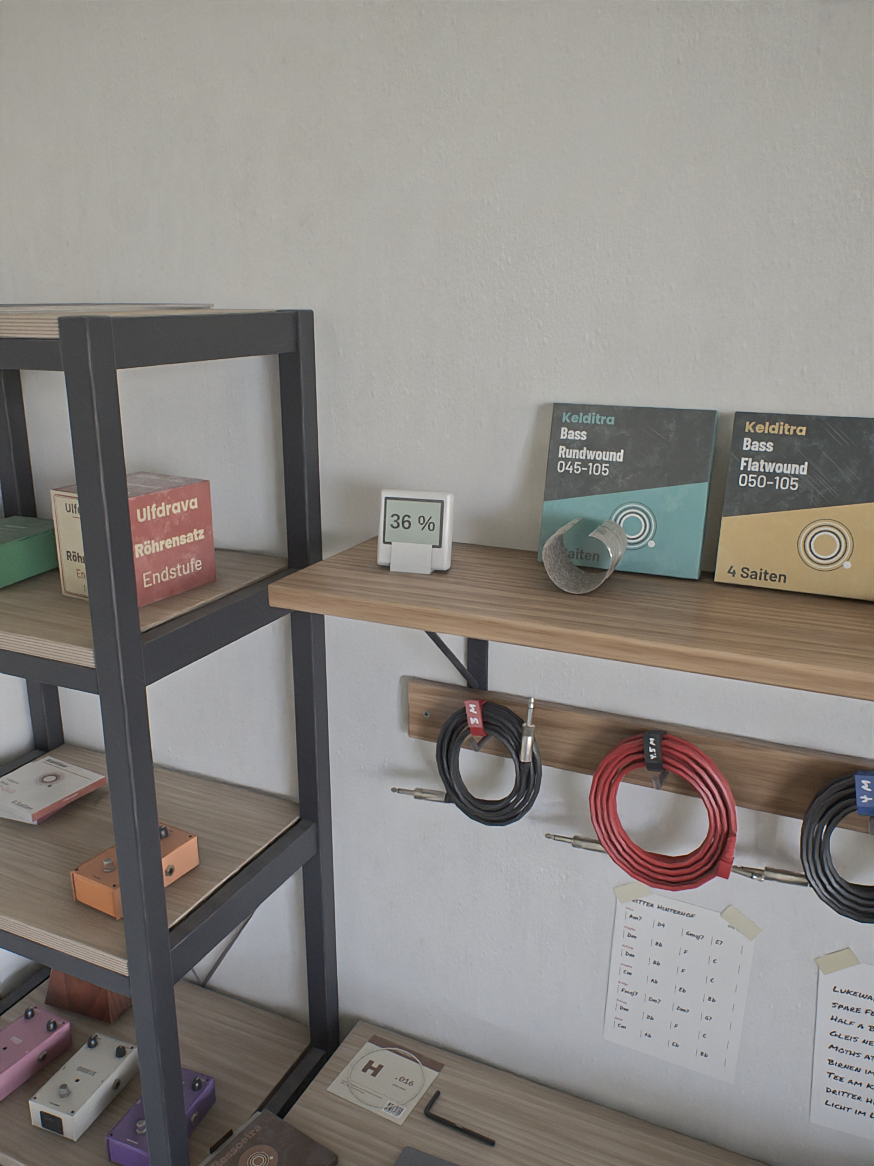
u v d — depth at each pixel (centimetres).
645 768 99.9
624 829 105.0
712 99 83.1
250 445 113.2
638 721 99.6
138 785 87.3
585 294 92.0
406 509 92.7
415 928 121.4
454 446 102.0
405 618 83.8
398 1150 108.3
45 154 115.1
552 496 94.6
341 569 94.1
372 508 108.3
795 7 78.8
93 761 133.4
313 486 107.6
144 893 89.9
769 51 80.4
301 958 131.4
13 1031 126.0
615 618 79.8
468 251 95.9
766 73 80.9
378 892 122.5
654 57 84.2
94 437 77.8
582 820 107.0
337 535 111.2
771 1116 106.3
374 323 102.3
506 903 114.3
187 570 100.4
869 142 79.0
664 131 85.4
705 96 83.3
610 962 110.2
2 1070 119.7
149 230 111.5
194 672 126.3
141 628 89.8
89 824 117.6
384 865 120.9
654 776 92.1
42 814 117.0
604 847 100.0
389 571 93.4
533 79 89.0
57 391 124.0
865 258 81.3
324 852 120.1
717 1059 107.3
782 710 94.2
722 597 85.3
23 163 116.9
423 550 92.6
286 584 89.3
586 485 93.2
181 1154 100.3
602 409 92.3
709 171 84.7
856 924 96.5
